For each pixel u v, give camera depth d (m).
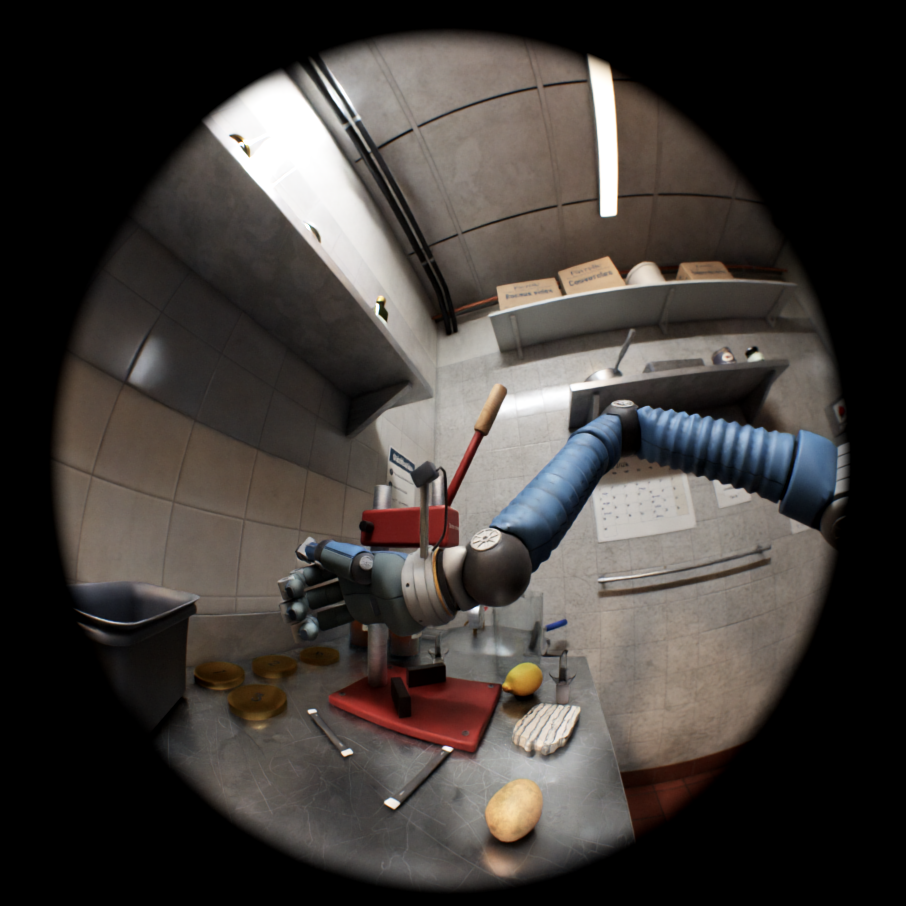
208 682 0.226
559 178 0.885
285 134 0.454
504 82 0.502
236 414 0.441
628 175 0.772
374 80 0.482
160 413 0.290
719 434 0.280
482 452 1.320
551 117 0.616
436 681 0.366
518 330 1.302
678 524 0.854
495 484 1.242
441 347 1.666
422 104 0.605
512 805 0.103
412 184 0.963
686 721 0.564
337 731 0.227
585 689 0.316
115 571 0.189
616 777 0.129
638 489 0.969
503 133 0.721
